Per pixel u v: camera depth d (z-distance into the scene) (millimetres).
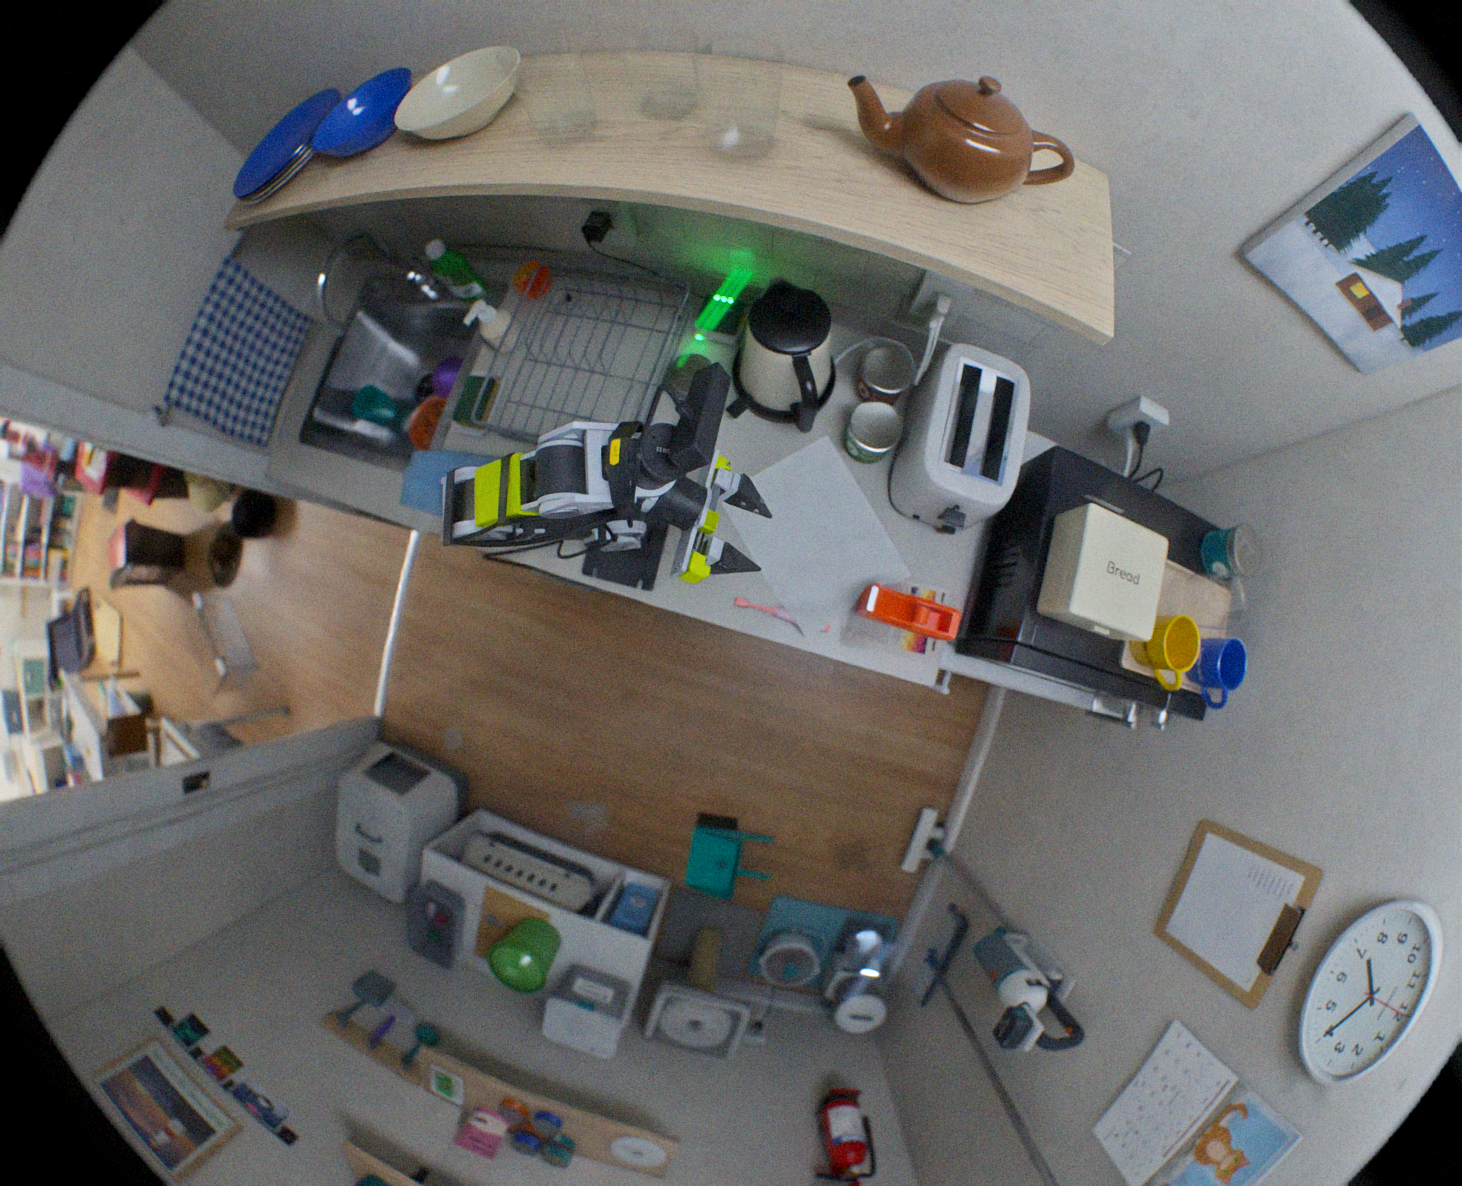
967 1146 788
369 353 1071
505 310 888
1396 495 384
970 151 317
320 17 220
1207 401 706
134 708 1530
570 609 1846
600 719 1833
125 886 476
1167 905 691
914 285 776
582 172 401
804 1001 1736
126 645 1840
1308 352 442
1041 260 397
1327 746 470
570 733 1831
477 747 1828
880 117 338
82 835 373
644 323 965
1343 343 359
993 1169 654
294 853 1254
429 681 1837
